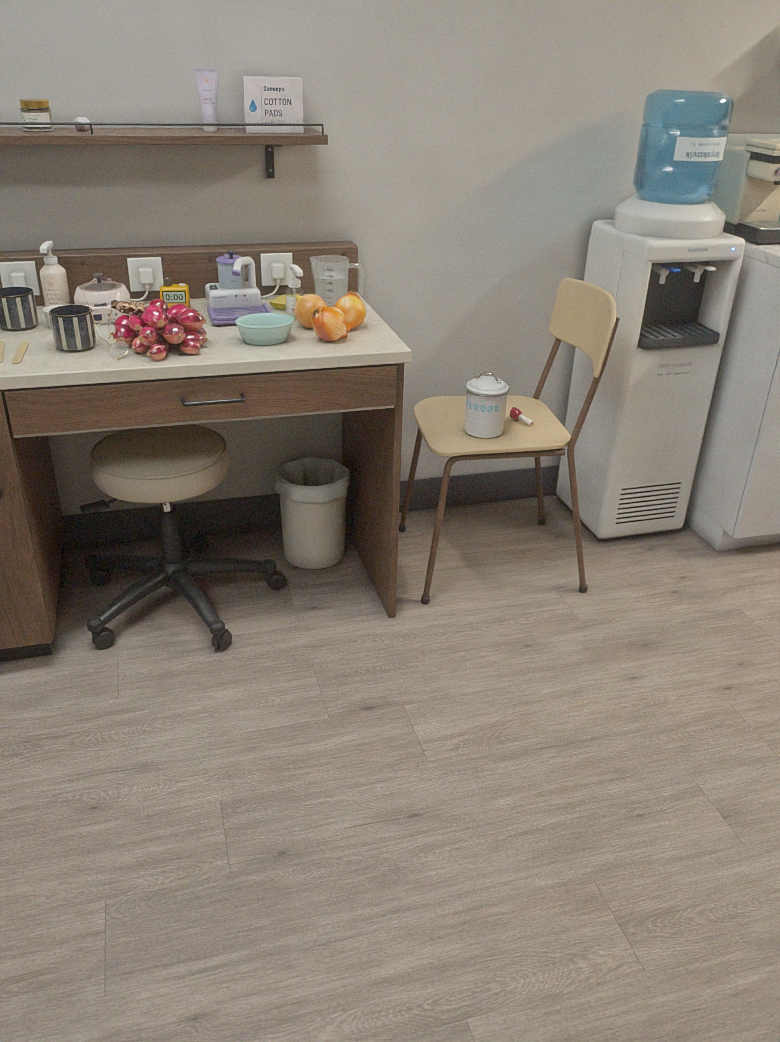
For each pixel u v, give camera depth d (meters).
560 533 2.802
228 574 2.538
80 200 2.191
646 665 2.219
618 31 2.348
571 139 2.455
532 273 2.618
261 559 2.615
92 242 2.245
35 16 1.984
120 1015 1.396
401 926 1.549
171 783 1.829
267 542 2.703
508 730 1.997
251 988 1.442
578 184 2.523
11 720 1.981
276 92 2.081
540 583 2.541
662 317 2.543
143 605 2.390
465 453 2.240
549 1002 1.434
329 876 1.637
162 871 1.637
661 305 2.522
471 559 2.647
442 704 2.068
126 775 1.845
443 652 2.243
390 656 2.223
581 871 1.663
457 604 2.435
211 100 2.086
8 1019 1.386
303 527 2.498
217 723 1.991
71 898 1.581
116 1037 1.366
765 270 2.381
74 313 1.942
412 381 2.682
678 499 2.742
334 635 2.294
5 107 2.053
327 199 2.353
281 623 2.334
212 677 2.132
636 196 2.438
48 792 1.798
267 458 2.675
